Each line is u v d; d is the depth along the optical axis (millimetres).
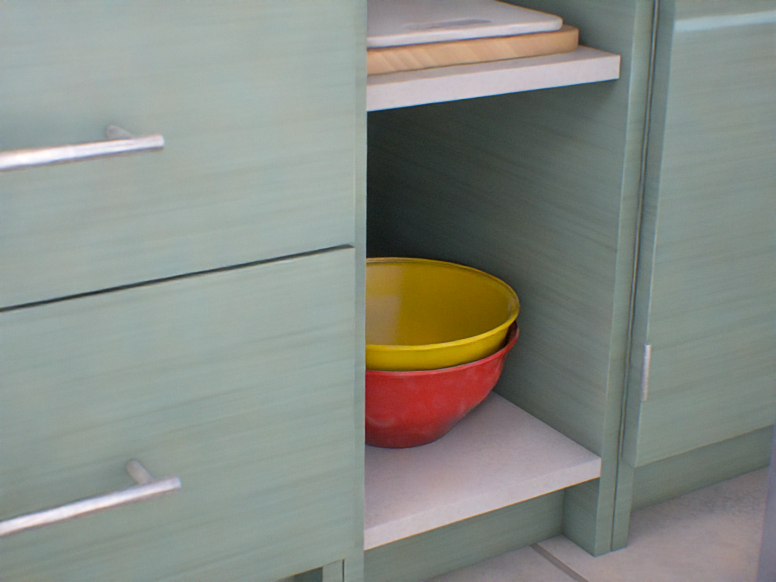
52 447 862
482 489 1109
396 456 1161
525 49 1032
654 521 1257
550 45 1044
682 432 1176
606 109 1076
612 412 1152
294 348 936
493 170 1220
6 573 873
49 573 890
